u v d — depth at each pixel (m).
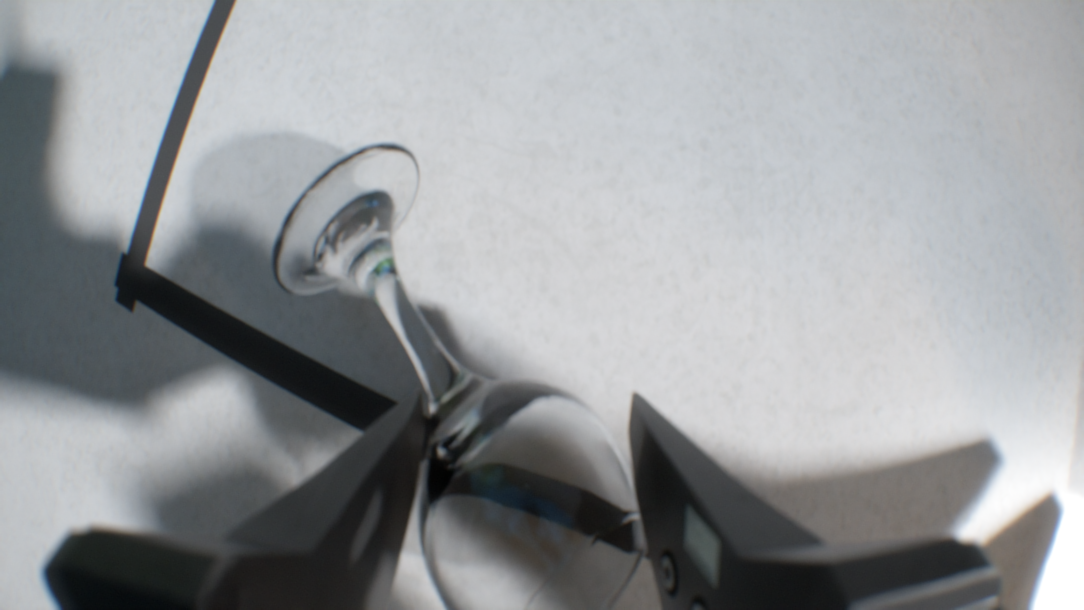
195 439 0.164
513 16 0.171
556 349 0.162
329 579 0.073
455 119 0.169
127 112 0.176
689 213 0.164
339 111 0.171
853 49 0.167
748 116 0.166
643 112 0.167
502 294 0.164
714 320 0.161
